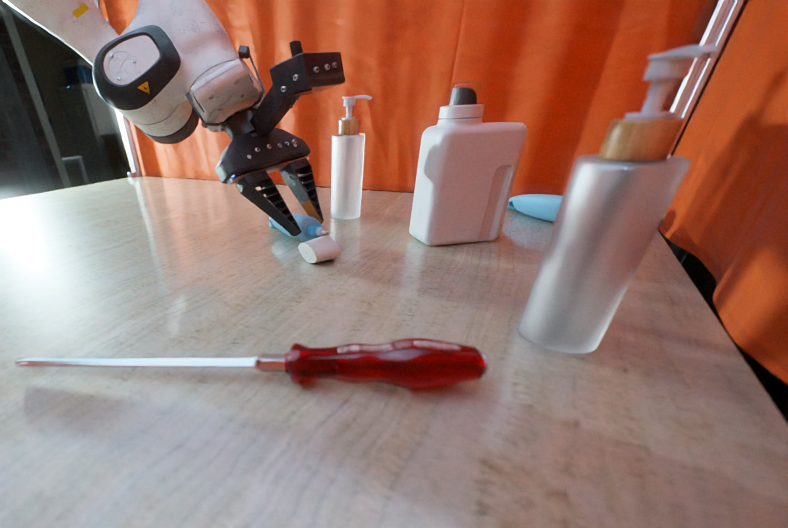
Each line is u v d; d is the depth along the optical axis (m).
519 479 0.176
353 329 0.304
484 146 0.409
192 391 0.245
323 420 0.216
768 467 0.175
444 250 0.459
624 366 0.246
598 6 0.523
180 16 0.424
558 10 0.544
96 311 0.357
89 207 0.809
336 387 0.241
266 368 0.242
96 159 5.555
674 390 0.224
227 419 0.220
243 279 0.409
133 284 0.412
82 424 0.223
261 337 0.300
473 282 0.373
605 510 0.161
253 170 0.460
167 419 0.223
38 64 5.039
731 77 0.443
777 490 0.165
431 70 0.669
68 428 0.220
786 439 0.189
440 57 0.652
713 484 0.169
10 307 0.374
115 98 0.443
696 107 0.497
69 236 0.604
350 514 0.165
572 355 0.259
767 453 0.182
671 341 0.268
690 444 0.189
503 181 0.439
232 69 0.389
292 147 0.492
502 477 0.177
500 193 0.447
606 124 0.572
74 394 0.248
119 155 5.360
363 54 0.711
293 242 0.518
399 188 0.797
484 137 0.404
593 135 0.588
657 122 0.191
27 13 0.482
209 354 0.282
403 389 0.236
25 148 1.564
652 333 0.278
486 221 0.463
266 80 0.843
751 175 0.346
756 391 0.219
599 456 0.185
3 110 1.475
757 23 0.418
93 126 5.250
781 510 0.157
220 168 0.438
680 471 0.176
